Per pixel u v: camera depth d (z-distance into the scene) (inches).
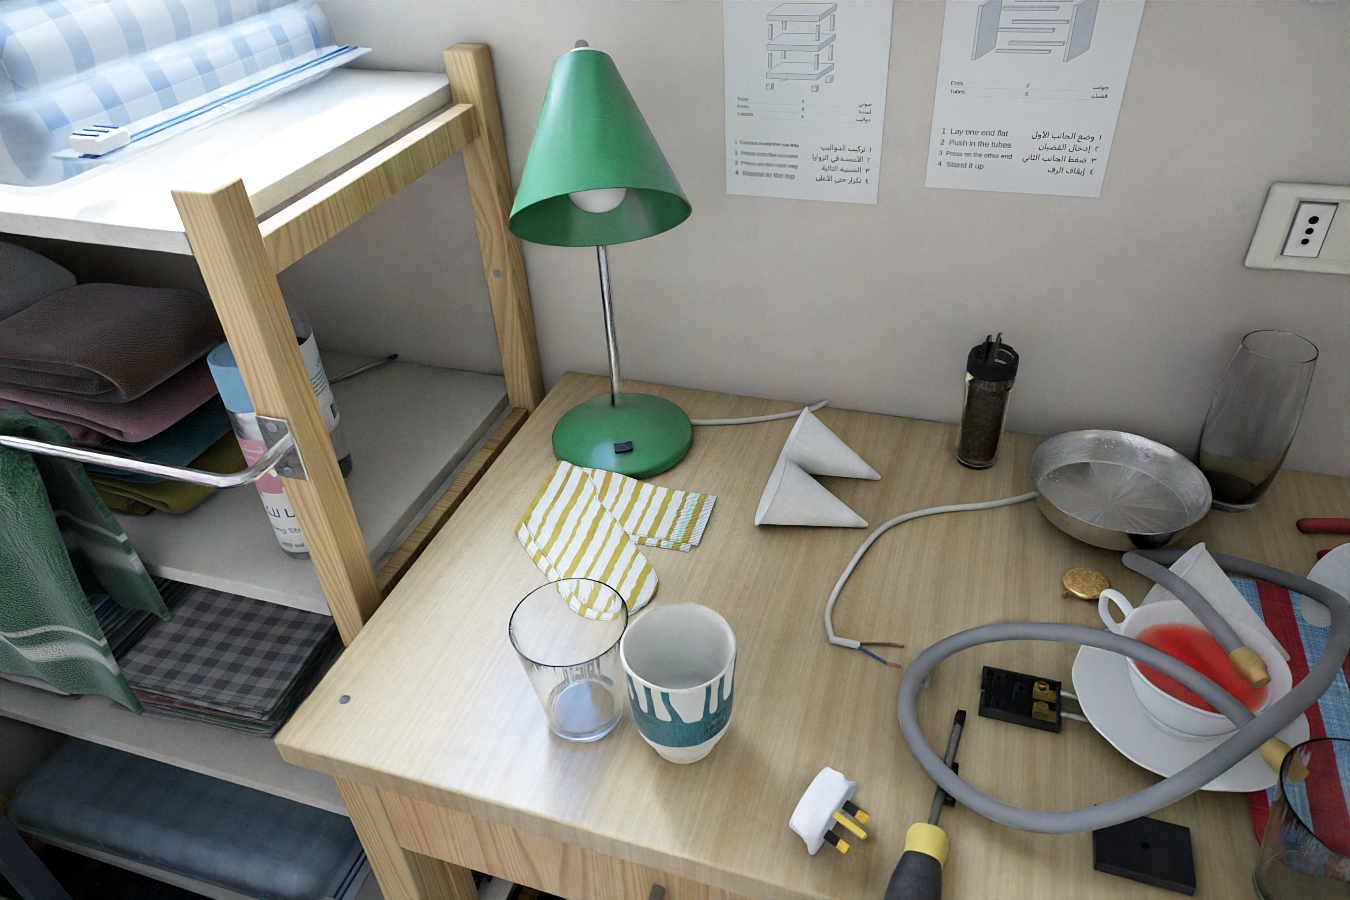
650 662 27.14
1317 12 27.81
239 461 40.13
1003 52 30.88
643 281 40.37
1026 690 27.46
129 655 49.12
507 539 34.95
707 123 35.44
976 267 35.33
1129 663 25.92
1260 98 29.45
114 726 47.77
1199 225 32.07
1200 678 24.30
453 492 39.83
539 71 36.40
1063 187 32.69
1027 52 30.67
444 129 34.70
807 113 34.00
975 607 31.02
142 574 35.40
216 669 48.25
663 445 38.01
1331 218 30.42
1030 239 34.10
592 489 36.46
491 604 32.28
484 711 28.64
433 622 31.74
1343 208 30.26
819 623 30.80
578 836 25.69
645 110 35.93
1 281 41.56
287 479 30.41
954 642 28.18
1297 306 32.59
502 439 42.82
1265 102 29.47
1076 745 26.65
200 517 38.24
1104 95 30.68
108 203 27.48
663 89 35.23
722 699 25.11
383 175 31.68
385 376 46.44
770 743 27.18
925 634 30.19
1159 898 23.14
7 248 43.14
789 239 37.08
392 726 28.38
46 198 28.02
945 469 36.97
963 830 24.76
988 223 34.25
